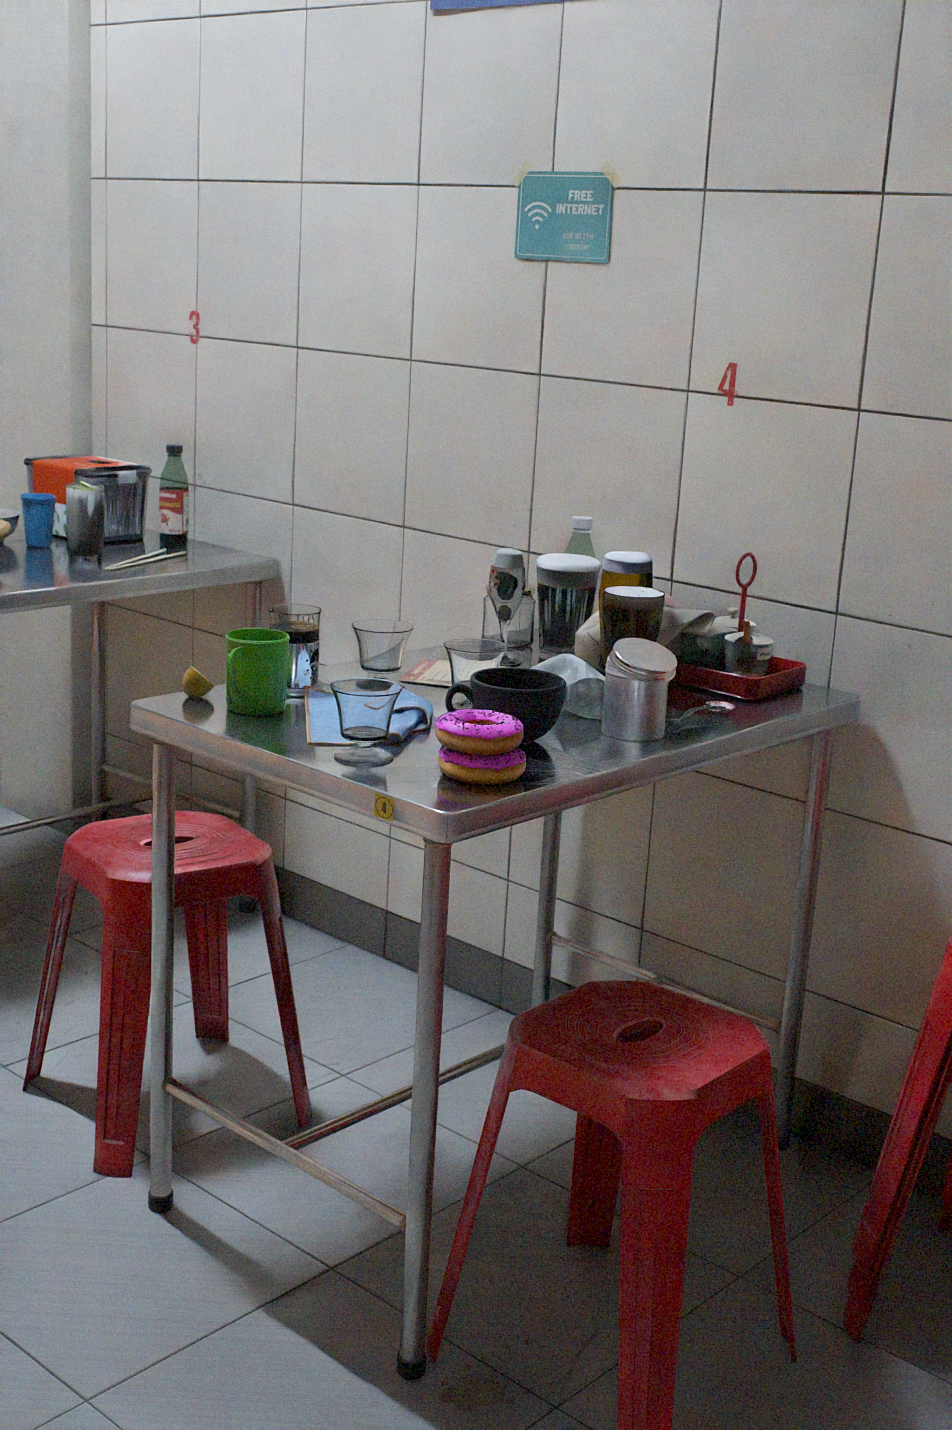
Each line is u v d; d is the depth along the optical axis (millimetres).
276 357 3285
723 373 2610
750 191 2532
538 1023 2059
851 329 2454
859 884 2589
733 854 2739
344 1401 2047
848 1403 2097
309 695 2318
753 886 2722
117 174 3525
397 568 3153
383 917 3328
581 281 2765
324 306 3174
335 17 3041
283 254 3227
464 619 3058
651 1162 1915
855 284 2438
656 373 2694
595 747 2161
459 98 2878
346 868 3380
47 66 3529
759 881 2713
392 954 3328
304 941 3406
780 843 2675
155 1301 2220
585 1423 2034
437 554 3078
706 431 2648
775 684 2466
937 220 2340
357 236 3089
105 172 3551
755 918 2729
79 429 3695
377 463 3145
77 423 3688
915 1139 2145
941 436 2386
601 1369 2135
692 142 2584
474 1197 2070
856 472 2484
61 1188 2471
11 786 4058
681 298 2641
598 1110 1938
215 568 3227
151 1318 2184
